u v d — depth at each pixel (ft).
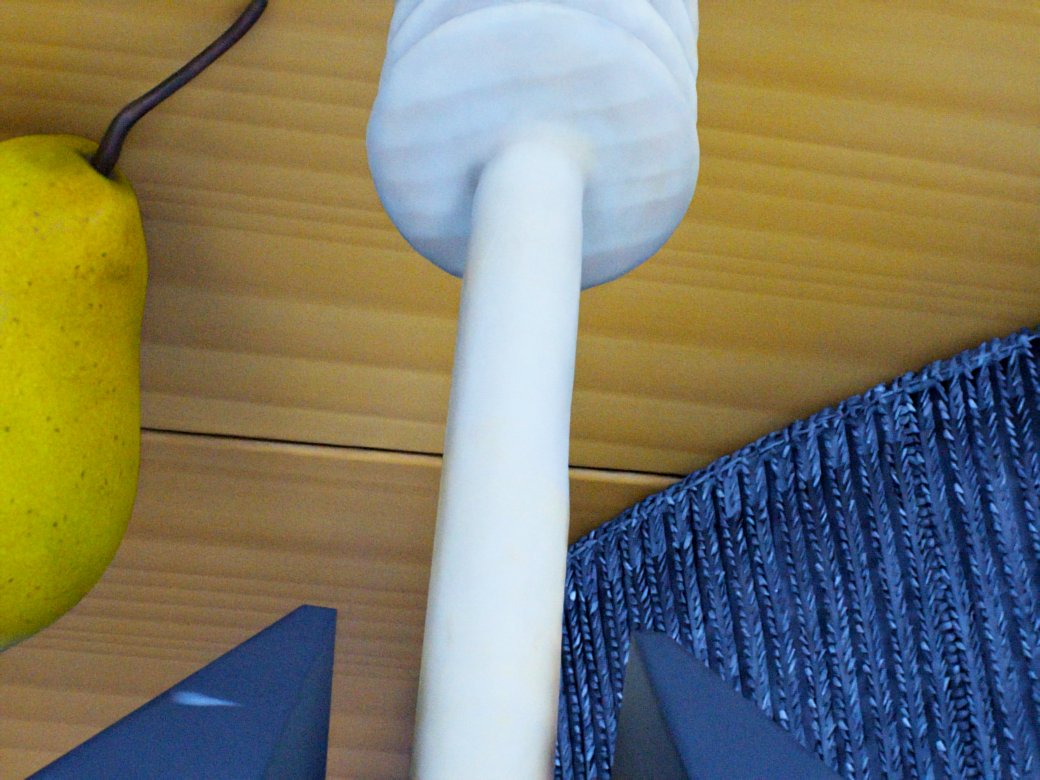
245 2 1.191
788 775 0.346
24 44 1.206
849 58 1.227
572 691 1.438
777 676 1.338
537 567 0.430
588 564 1.473
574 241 0.511
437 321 1.358
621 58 0.527
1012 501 1.316
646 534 1.445
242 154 1.263
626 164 0.538
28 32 1.201
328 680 0.389
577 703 1.436
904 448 1.364
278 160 1.267
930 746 1.262
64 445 1.194
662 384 1.400
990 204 1.304
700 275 1.337
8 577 1.196
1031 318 1.369
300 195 1.286
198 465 1.441
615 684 1.414
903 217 1.309
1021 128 1.265
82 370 1.198
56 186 1.183
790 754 0.353
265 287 1.335
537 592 0.425
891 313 1.363
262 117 1.245
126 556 1.501
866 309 1.360
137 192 1.281
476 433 0.457
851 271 1.338
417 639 1.571
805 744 1.311
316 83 1.230
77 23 1.197
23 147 1.198
